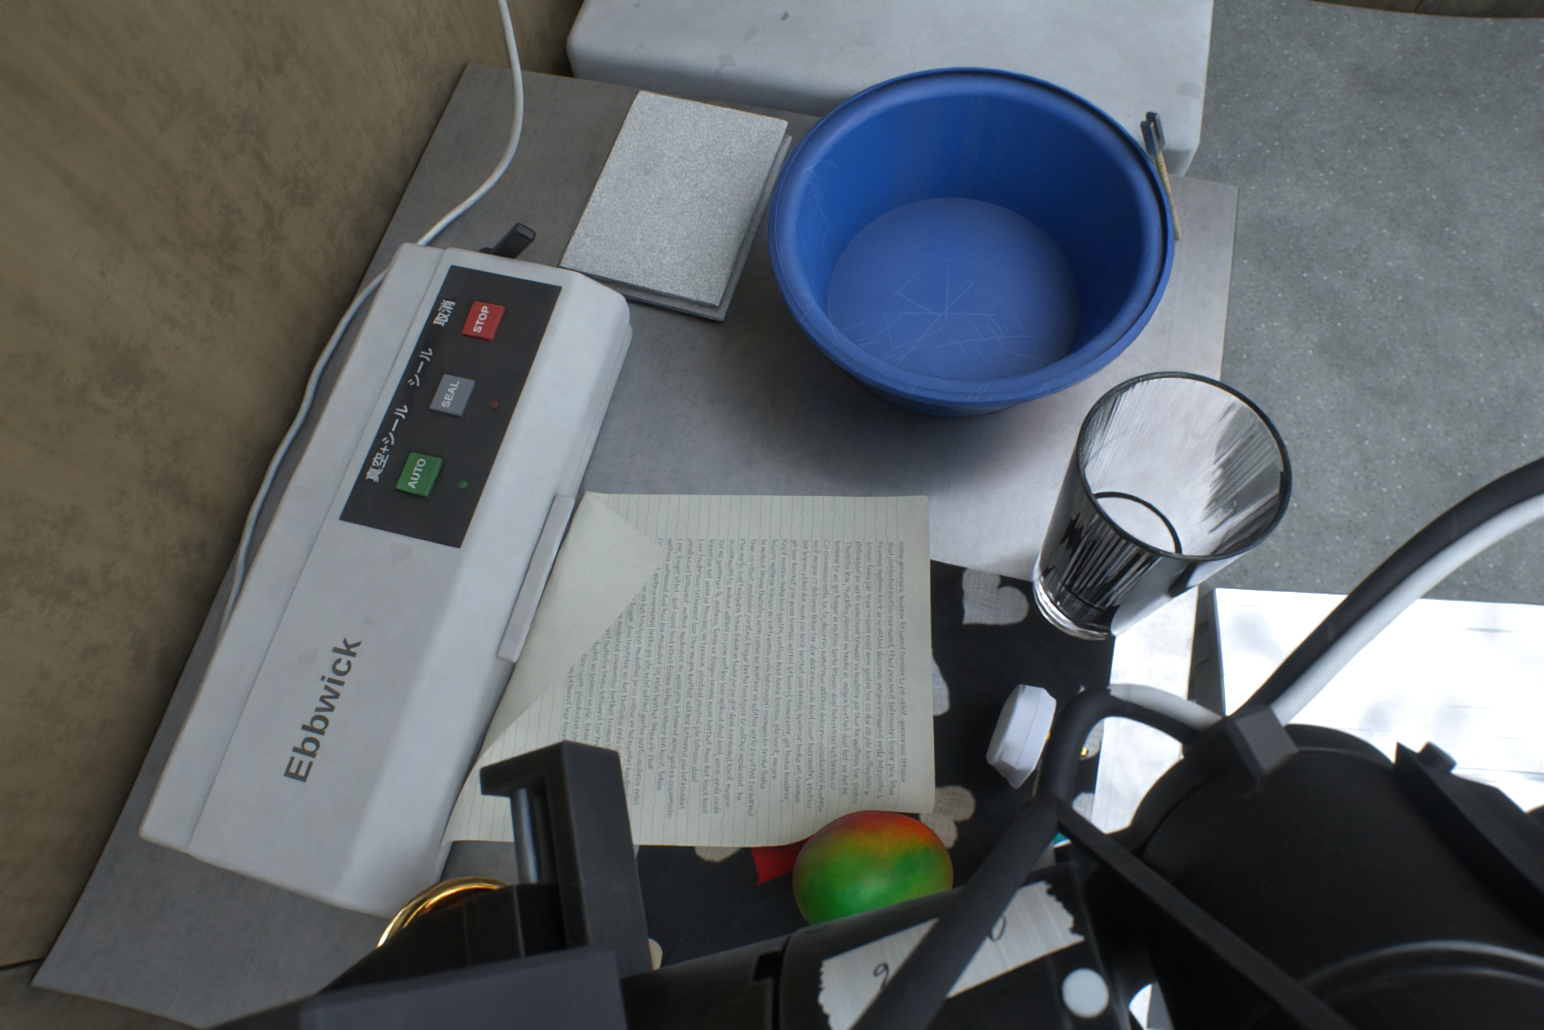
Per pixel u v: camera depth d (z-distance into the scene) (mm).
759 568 592
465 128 735
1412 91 1750
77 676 519
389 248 698
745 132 694
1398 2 1801
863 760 547
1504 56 1764
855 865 449
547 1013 121
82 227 464
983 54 733
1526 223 1633
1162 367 628
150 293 514
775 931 518
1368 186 1678
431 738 507
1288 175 1695
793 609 581
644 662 576
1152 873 153
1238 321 1594
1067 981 144
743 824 536
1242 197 1683
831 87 736
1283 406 1535
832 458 618
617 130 726
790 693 563
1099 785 537
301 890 474
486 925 184
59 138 444
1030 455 611
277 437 646
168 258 521
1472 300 1585
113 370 501
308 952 528
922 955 116
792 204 588
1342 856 143
